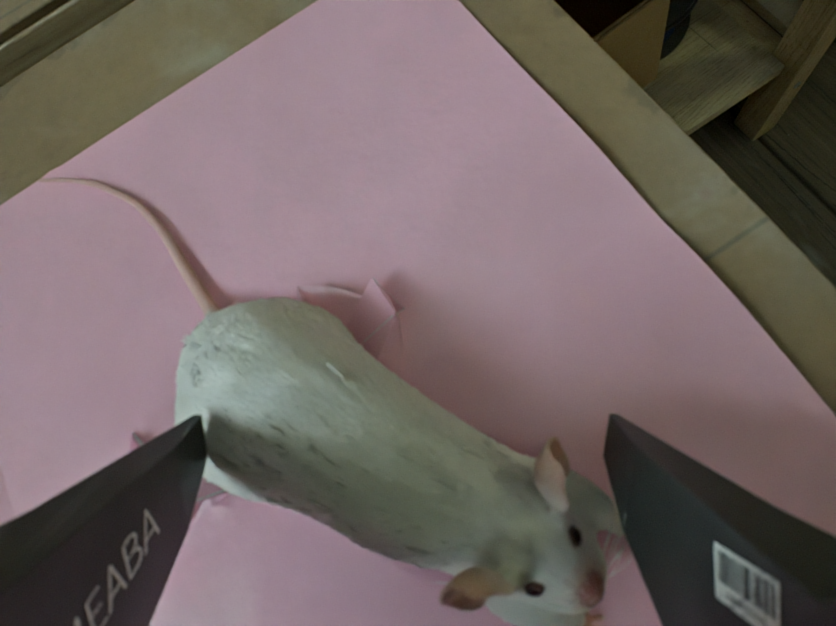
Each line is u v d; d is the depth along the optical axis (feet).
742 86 2.764
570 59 0.541
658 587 0.339
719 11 2.895
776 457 0.420
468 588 0.329
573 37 0.548
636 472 0.357
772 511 0.286
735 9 2.954
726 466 0.423
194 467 0.387
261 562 0.441
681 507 0.312
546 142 0.512
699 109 2.761
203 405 0.411
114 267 0.544
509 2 0.569
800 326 0.447
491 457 0.382
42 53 0.698
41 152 0.598
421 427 0.384
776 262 0.463
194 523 0.462
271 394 0.382
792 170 3.205
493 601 0.377
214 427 0.405
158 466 0.337
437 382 0.469
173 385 0.500
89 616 0.280
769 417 0.427
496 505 0.363
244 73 0.586
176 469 0.357
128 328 0.523
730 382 0.436
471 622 0.416
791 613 0.239
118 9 0.708
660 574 0.336
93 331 0.527
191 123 0.578
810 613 0.229
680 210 0.486
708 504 0.292
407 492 0.365
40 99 0.619
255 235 0.532
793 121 3.269
